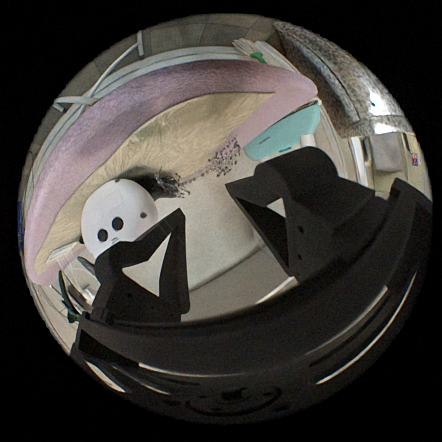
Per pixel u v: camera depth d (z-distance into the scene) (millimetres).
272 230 59
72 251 145
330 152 495
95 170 60
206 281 490
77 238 129
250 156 369
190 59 237
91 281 313
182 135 108
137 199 102
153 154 112
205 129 120
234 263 512
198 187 411
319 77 235
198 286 483
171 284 59
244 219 486
